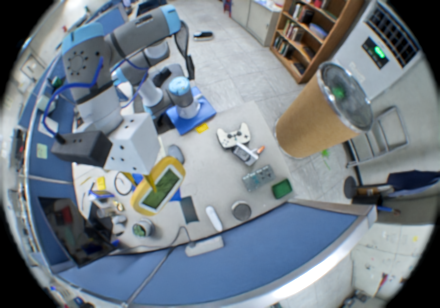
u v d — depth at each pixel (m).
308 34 1.213
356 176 1.390
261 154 0.696
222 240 0.526
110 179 0.656
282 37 1.510
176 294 0.224
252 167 0.681
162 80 1.104
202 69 1.711
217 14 2.172
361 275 0.741
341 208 0.317
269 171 0.677
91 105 0.114
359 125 0.574
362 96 0.634
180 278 0.309
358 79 0.729
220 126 0.728
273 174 0.674
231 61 1.752
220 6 2.325
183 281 0.289
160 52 0.291
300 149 1.197
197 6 2.345
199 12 2.217
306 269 0.182
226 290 0.216
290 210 0.563
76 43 0.056
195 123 0.705
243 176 0.672
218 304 0.169
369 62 0.518
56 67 0.452
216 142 0.708
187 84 0.524
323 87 0.622
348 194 1.323
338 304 0.771
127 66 0.295
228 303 0.167
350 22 0.523
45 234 0.206
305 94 0.853
